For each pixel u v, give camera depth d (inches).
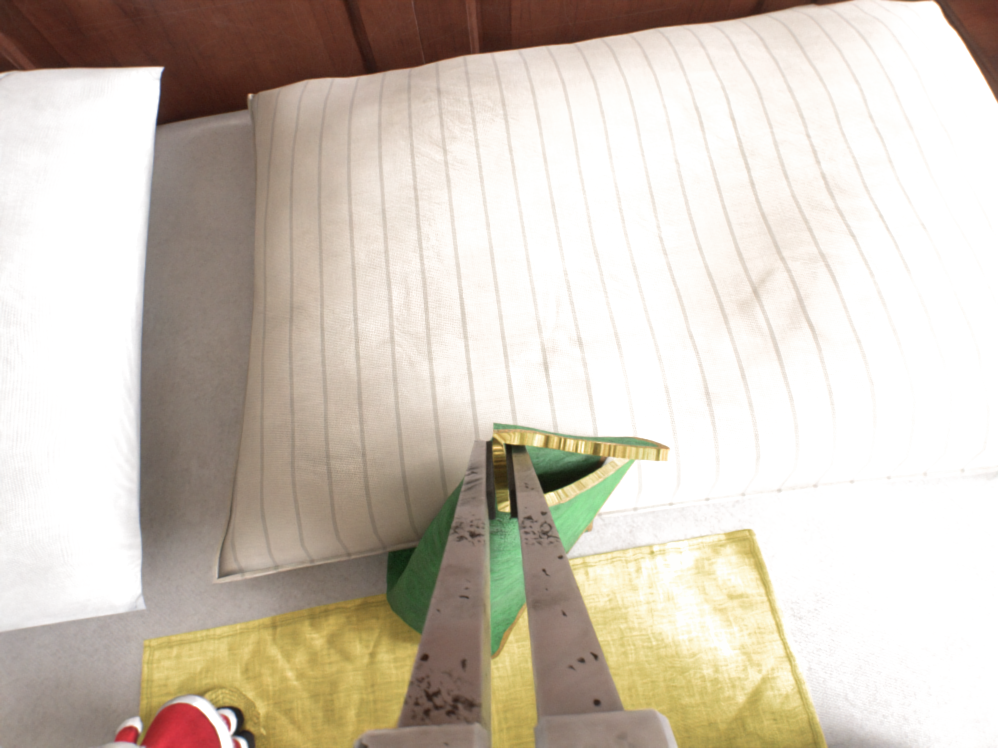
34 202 14.82
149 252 19.19
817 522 14.60
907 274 12.59
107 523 12.77
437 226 13.63
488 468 5.90
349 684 13.76
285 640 14.23
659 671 13.48
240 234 19.26
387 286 13.28
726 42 15.93
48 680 14.23
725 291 13.00
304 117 16.21
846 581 14.03
